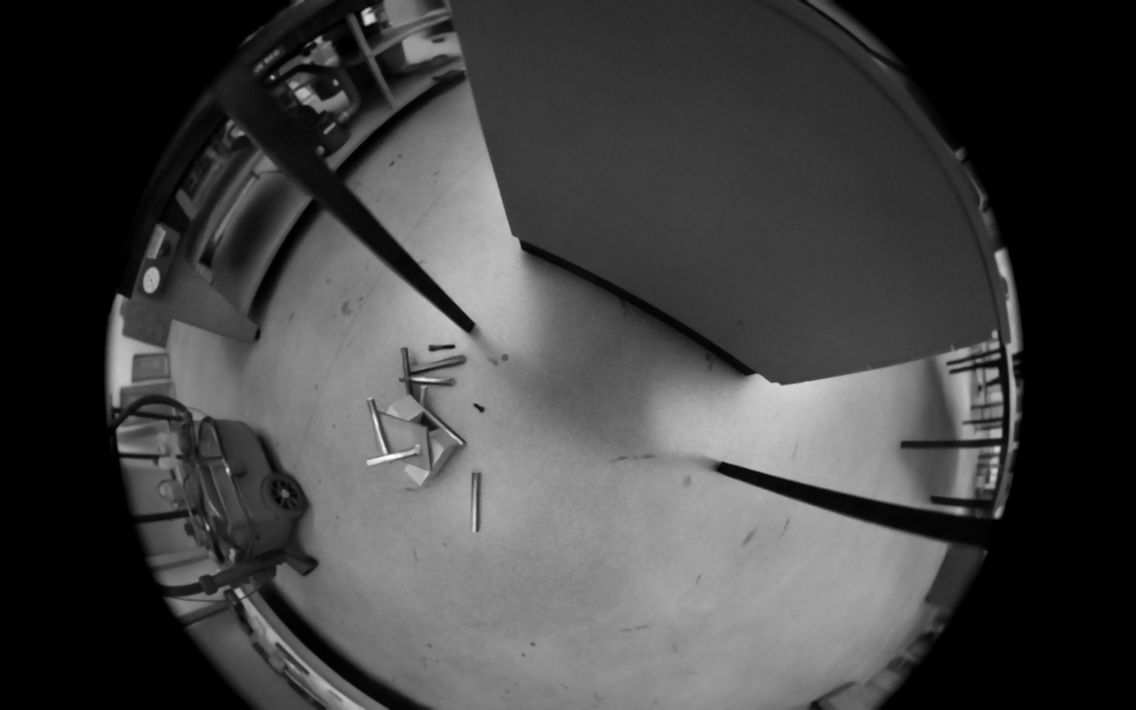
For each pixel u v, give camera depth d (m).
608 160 0.291
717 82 0.126
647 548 0.592
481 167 0.740
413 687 0.486
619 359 0.654
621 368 0.651
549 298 0.674
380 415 0.521
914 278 0.121
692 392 0.644
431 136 0.777
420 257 0.694
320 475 0.607
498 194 0.722
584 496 0.612
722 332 0.526
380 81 0.503
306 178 0.133
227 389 0.637
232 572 0.215
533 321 0.666
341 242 0.711
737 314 0.441
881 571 0.509
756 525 0.593
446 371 0.650
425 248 0.698
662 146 0.232
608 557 0.589
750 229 0.267
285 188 0.629
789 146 0.141
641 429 0.632
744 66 0.095
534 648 0.544
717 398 0.642
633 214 0.368
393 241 0.292
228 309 0.469
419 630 0.542
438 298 0.463
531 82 0.206
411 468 0.548
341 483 0.606
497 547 0.592
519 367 0.651
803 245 0.229
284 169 0.112
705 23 0.072
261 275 0.578
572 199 0.402
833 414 0.633
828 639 0.472
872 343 0.246
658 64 0.136
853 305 0.233
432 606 0.560
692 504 0.606
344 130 0.665
